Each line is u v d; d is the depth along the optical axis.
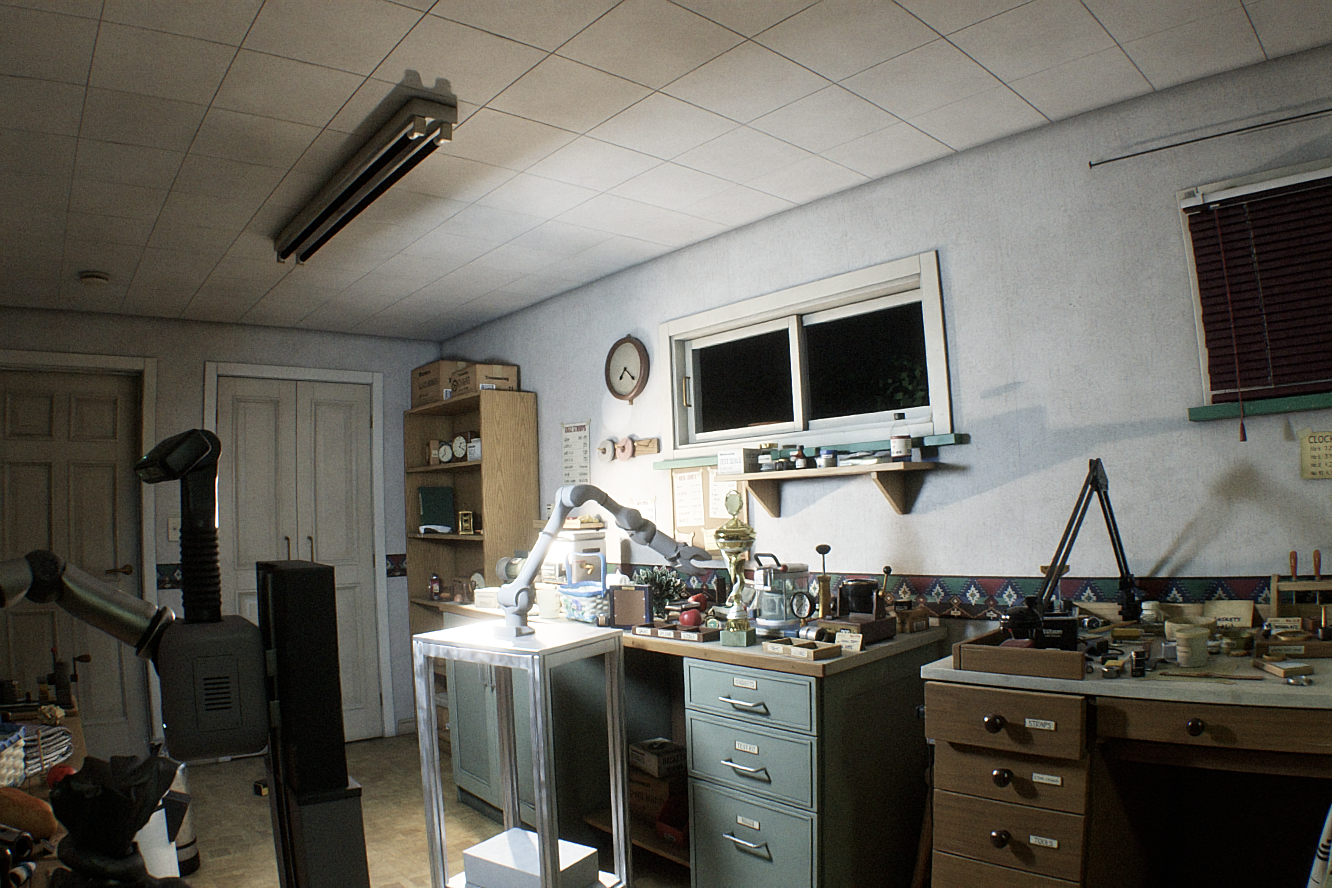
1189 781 1.670
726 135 2.147
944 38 1.629
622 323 3.433
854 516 2.521
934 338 2.304
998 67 1.741
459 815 3.127
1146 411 1.837
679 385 3.186
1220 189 1.670
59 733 1.408
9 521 3.227
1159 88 1.770
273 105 1.793
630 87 1.862
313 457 4.180
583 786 2.791
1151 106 1.802
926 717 1.545
